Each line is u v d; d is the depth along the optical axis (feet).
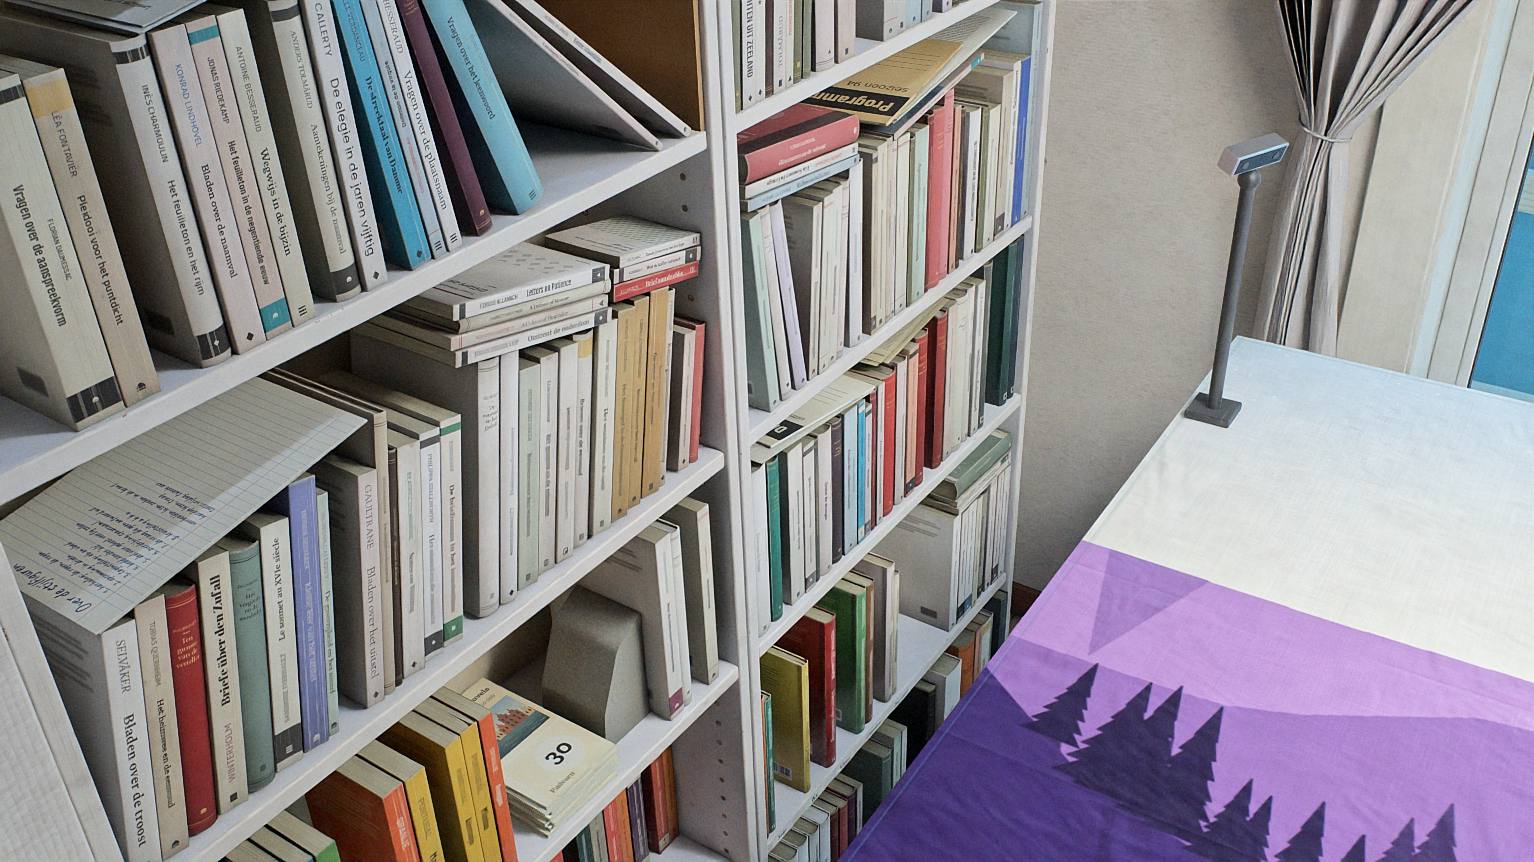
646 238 4.303
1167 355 7.964
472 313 3.640
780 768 6.226
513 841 4.415
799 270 5.026
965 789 4.354
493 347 3.737
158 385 2.905
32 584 3.106
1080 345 8.265
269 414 3.501
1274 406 6.273
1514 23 6.802
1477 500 5.605
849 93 5.338
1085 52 7.438
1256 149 5.552
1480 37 6.273
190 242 2.872
